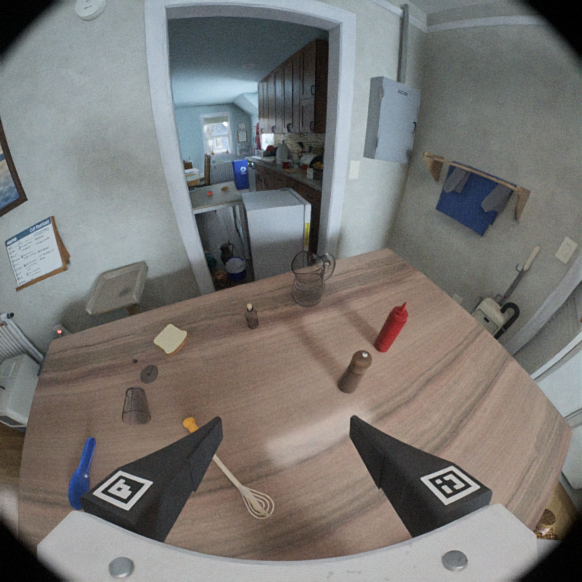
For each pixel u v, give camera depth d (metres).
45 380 0.424
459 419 0.408
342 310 0.748
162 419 0.432
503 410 0.388
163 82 0.532
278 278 0.890
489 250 0.932
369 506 0.287
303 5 0.437
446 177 0.992
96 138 0.550
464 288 1.171
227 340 0.646
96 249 0.855
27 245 0.571
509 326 0.789
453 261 1.214
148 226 0.935
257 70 2.075
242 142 5.307
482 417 0.393
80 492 0.213
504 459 0.279
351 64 0.712
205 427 0.099
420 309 0.743
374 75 0.791
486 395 0.441
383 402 0.483
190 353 0.601
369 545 0.215
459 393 0.467
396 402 0.479
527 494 0.173
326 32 1.021
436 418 0.425
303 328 0.687
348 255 1.688
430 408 0.450
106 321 1.139
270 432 0.435
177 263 1.145
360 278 0.892
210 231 2.983
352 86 0.803
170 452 0.067
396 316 0.503
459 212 0.995
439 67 0.691
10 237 0.508
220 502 0.297
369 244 1.704
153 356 0.580
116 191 0.747
